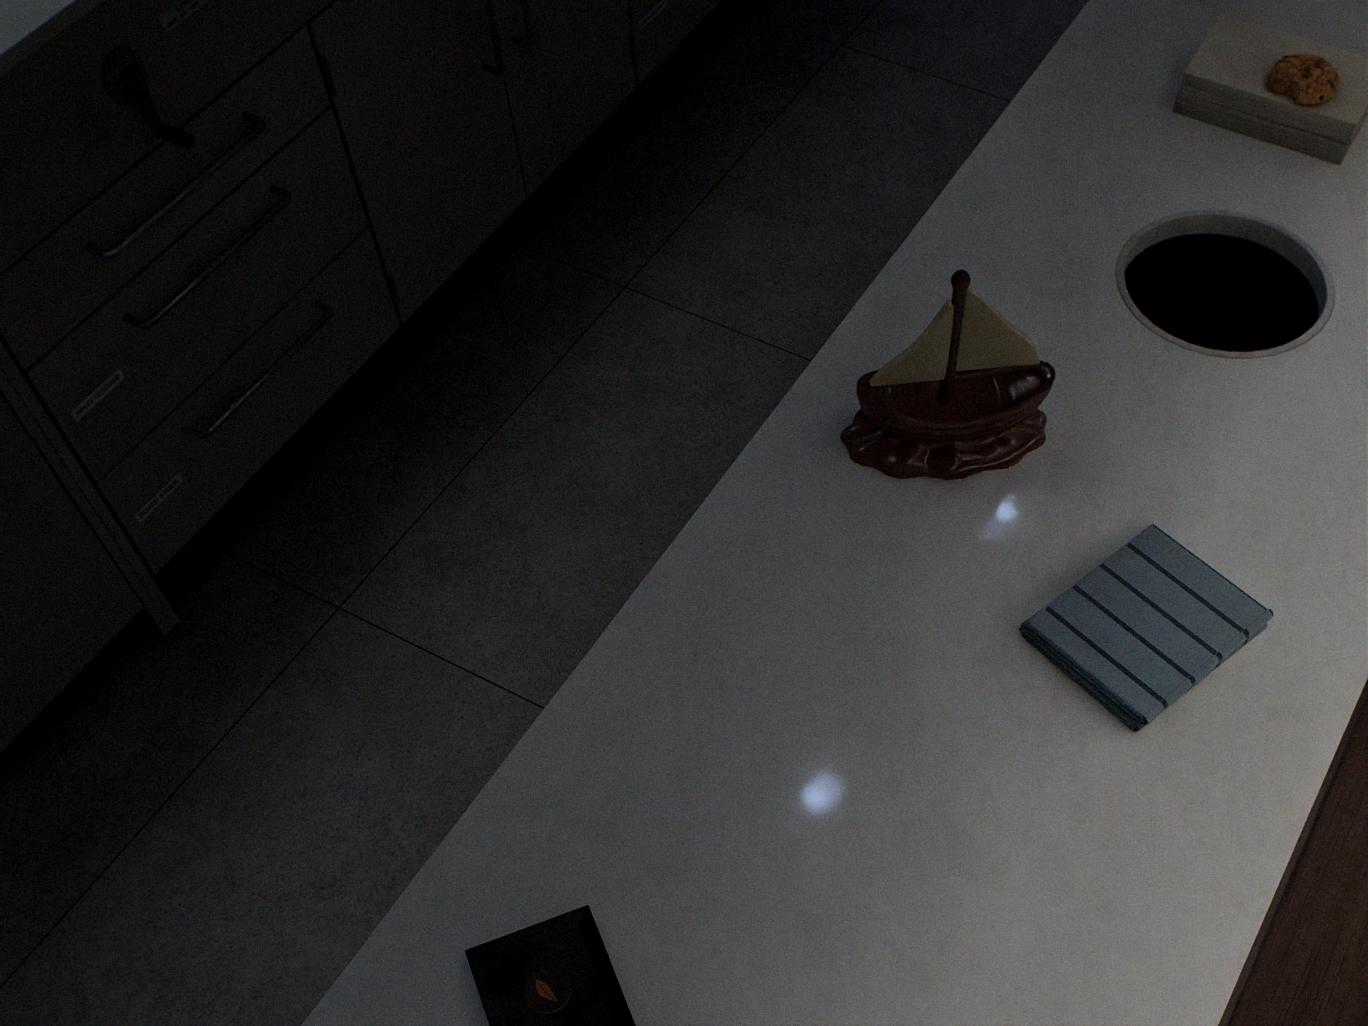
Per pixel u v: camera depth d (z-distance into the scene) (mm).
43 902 2039
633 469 2448
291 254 2150
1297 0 1564
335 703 2208
